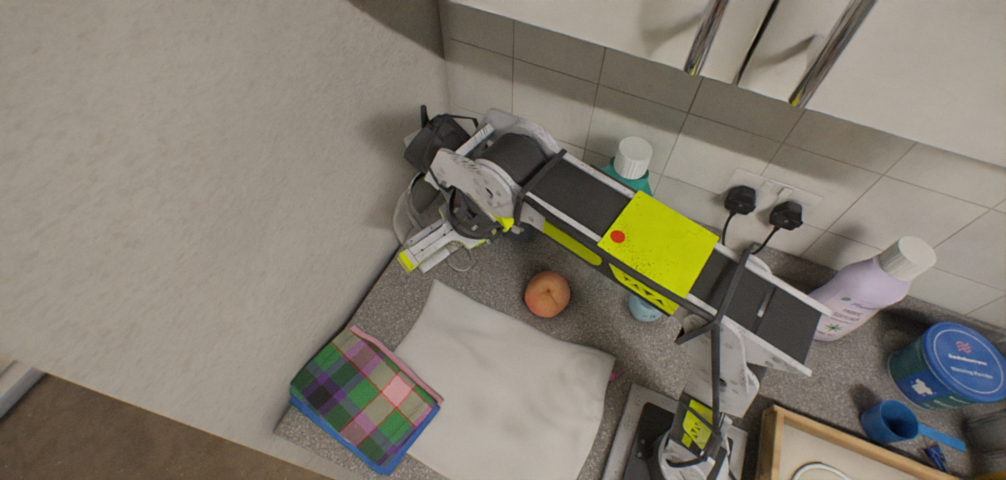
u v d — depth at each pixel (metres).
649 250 0.351
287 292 0.641
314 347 0.757
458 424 0.717
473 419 0.723
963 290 0.791
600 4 0.323
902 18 0.263
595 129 0.824
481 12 0.725
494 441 0.708
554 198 0.373
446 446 0.698
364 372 0.737
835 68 0.297
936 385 0.734
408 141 0.507
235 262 0.532
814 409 0.774
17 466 1.384
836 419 0.767
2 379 1.438
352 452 0.684
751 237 0.885
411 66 0.740
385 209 0.823
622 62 0.701
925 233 0.732
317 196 0.630
